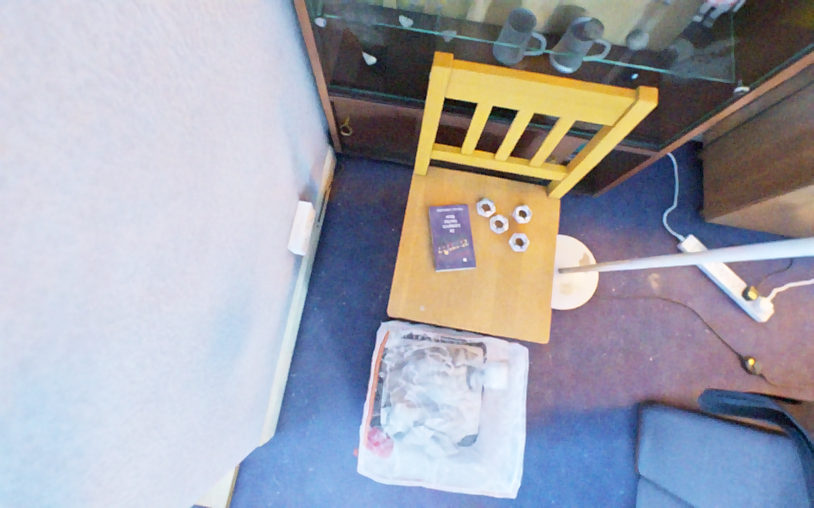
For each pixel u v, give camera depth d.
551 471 1.335
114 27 0.400
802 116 1.147
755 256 0.664
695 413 1.155
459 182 1.099
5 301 0.338
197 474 0.801
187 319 0.652
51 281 0.380
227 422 0.920
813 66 1.140
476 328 1.007
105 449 0.503
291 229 1.169
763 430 0.960
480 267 1.044
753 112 1.321
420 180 1.099
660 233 1.537
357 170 1.586
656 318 1.460
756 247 0.660
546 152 0.916
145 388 0.567
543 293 1.029
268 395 1.237
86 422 0.460
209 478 0.870
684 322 1.457
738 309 1.471
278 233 1.054
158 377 0.596
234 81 0.667
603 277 1.494
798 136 1.148
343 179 1.576
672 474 1.154
